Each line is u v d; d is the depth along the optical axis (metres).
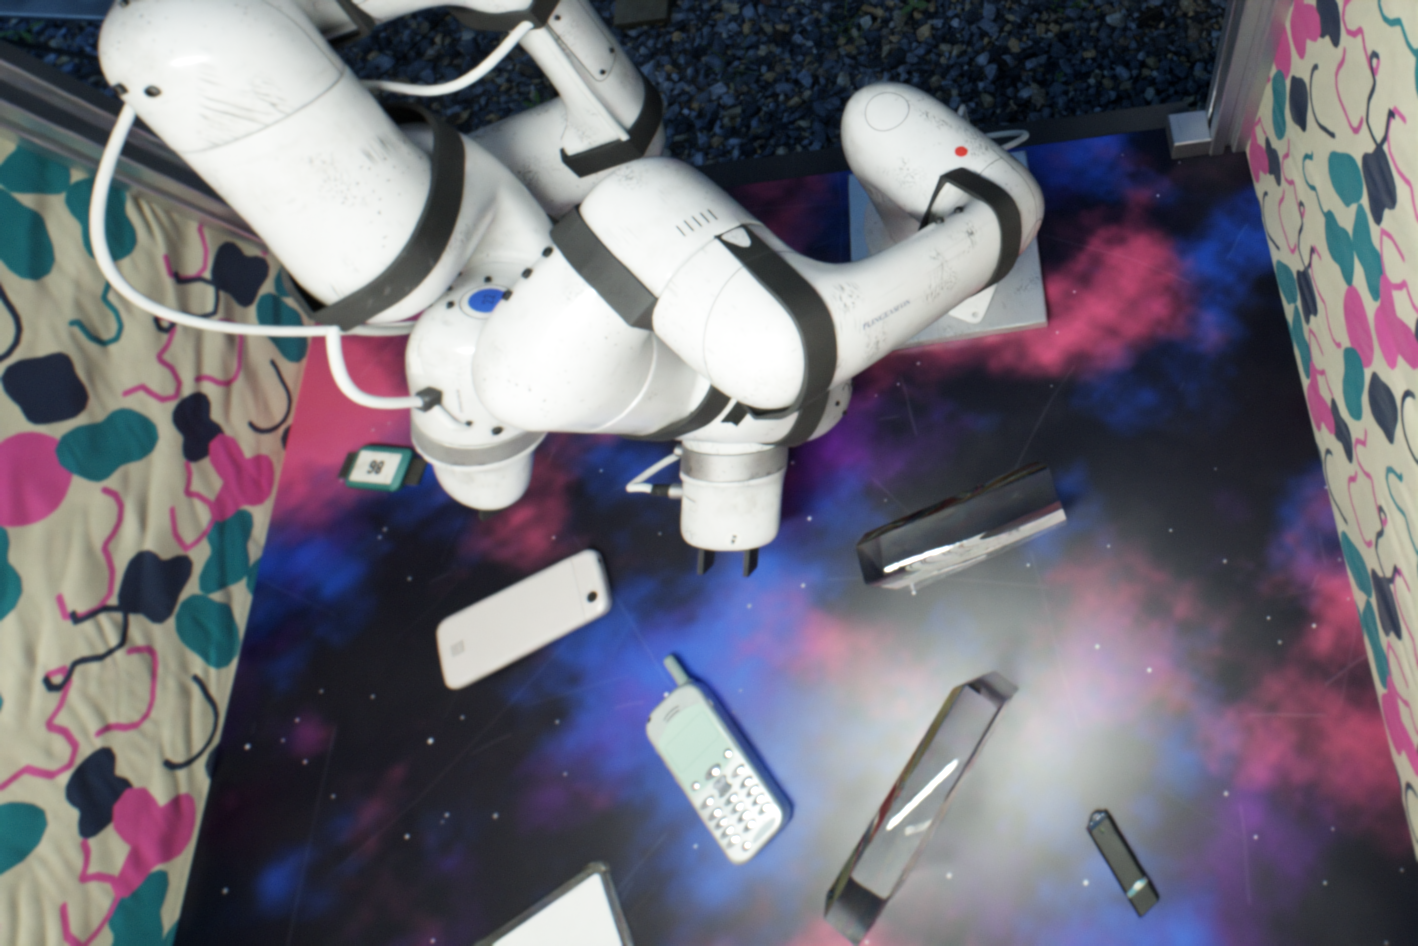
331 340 0.509
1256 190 0.986
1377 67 0.598
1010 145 0.833
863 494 0.849
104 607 0.683
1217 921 0.717
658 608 0.805
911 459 0.863
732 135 1.860
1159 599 0.815
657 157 0.552
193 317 0.561
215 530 0.778
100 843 0.660
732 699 0.776
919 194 0.672
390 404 0.537
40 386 0.660
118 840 0.672
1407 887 0.728
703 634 0.797
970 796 0.749
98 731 0.668
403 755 0.755
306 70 0.477
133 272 0.737
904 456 0.864
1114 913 0.718
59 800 0.638
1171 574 0.824
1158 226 0.970
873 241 0.860
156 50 0.435
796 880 0.723
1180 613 0.810
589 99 0.629
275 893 0.714
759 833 0.717
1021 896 0.721
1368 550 0.757
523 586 0.797
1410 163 0.566
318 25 0.530
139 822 0.688
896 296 0.548
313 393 0.880
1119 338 0.917
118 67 0.436
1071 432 0.876
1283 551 0.834
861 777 0.754
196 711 0.741
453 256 0.545
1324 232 0.762
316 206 0.488
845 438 0.870
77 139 0.670
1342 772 0.761
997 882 0.725
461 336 0.559
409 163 0.526
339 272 0.504
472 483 0.617
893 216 0.768
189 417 0.768
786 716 0.771
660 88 1.898
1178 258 0.955
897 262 0.556
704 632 0.797
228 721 0.763
